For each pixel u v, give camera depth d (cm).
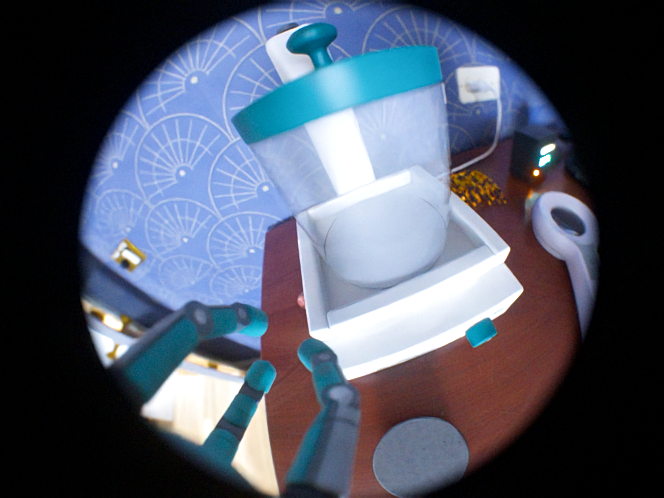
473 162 33.5
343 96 6.0
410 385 16.3
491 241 14.0
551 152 20.1
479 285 14.3
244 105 25.6
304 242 22.5
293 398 19.1
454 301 14.5
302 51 8.0
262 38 17.8
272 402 19.4
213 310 8.4
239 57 19.2
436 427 10.6
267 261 36.5
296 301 28.2
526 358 12.6
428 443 9.9
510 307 16.5
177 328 5.7
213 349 94.0
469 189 27.5
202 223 39.9
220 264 50.1
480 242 15.3
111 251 35.2
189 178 31.7
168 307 59.0
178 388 129.1
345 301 18.5
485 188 26.3
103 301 47.5
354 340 15.7
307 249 21.6
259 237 46.9
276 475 12.7
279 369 22.1
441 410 13.5
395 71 5.5
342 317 15.2
